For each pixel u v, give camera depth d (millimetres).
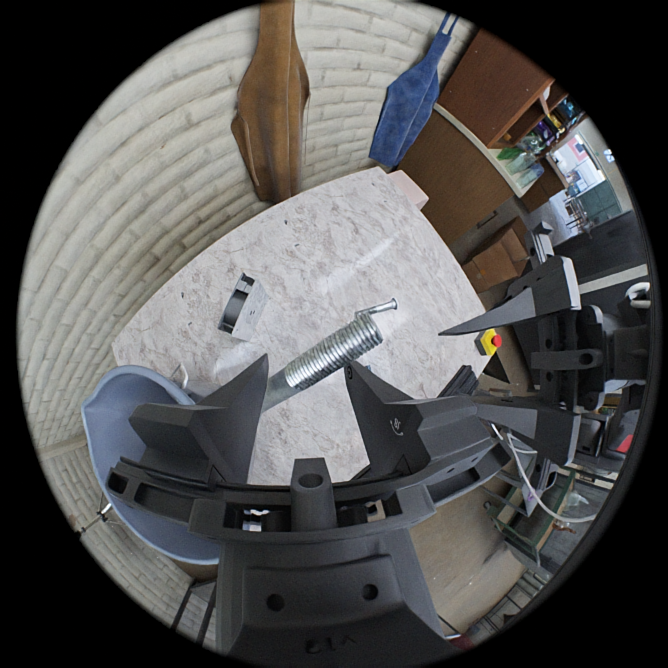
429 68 352
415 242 567
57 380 303
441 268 576
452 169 893
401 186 964
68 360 359
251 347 438
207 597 564
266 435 419
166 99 158
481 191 841
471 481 54
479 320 82
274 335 452
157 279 692
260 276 460
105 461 127
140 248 487
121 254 419
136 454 198
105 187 205
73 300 295
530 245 81
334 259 504
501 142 639
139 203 355
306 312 473
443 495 51
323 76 361
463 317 572
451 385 515
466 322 85
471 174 815
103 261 357
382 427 77
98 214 238
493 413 74
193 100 219
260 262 464
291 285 474
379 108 626
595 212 3653
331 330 480
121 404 179
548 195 1762
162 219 492
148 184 336
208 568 782
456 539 1262
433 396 516
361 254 521
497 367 1053
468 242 1653
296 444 431
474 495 1354
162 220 495
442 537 1236
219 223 760
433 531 1227
